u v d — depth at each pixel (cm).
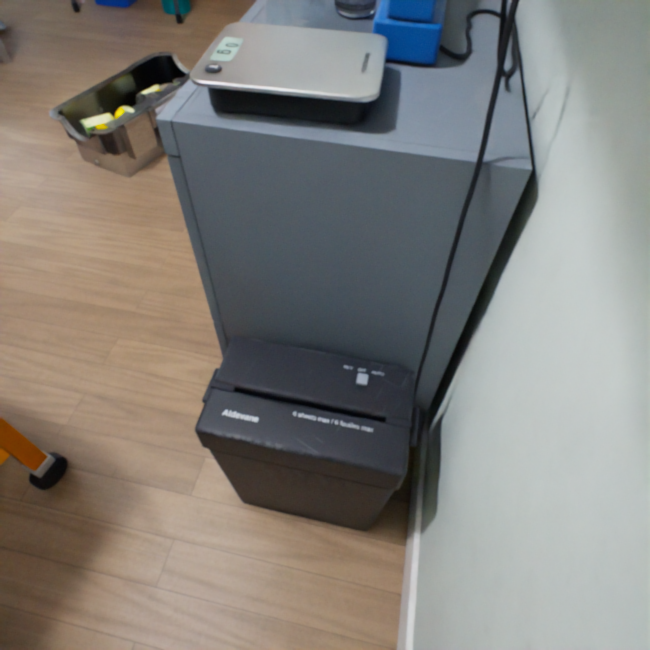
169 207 148.7
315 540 88.1
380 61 49.5
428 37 54.9
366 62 49.3
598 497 26.5
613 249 29.8
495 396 50.4
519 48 70.3
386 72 56.8
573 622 26.8
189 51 221.9
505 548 39.5
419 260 56.7
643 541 21.9
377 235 55.0
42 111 184.1
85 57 215.4
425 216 51.4
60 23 239.6
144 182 156.6
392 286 61.3
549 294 39.7
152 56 174.4
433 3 52.2
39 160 163.2
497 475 45.0
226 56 49.3
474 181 45.9
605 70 36.3
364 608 81.4
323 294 65.5
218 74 46.8
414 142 47.1
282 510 89.4
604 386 28.0
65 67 208.5
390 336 69.8
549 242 42.0
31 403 104.5
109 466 96.0
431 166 46.5
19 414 102.7
